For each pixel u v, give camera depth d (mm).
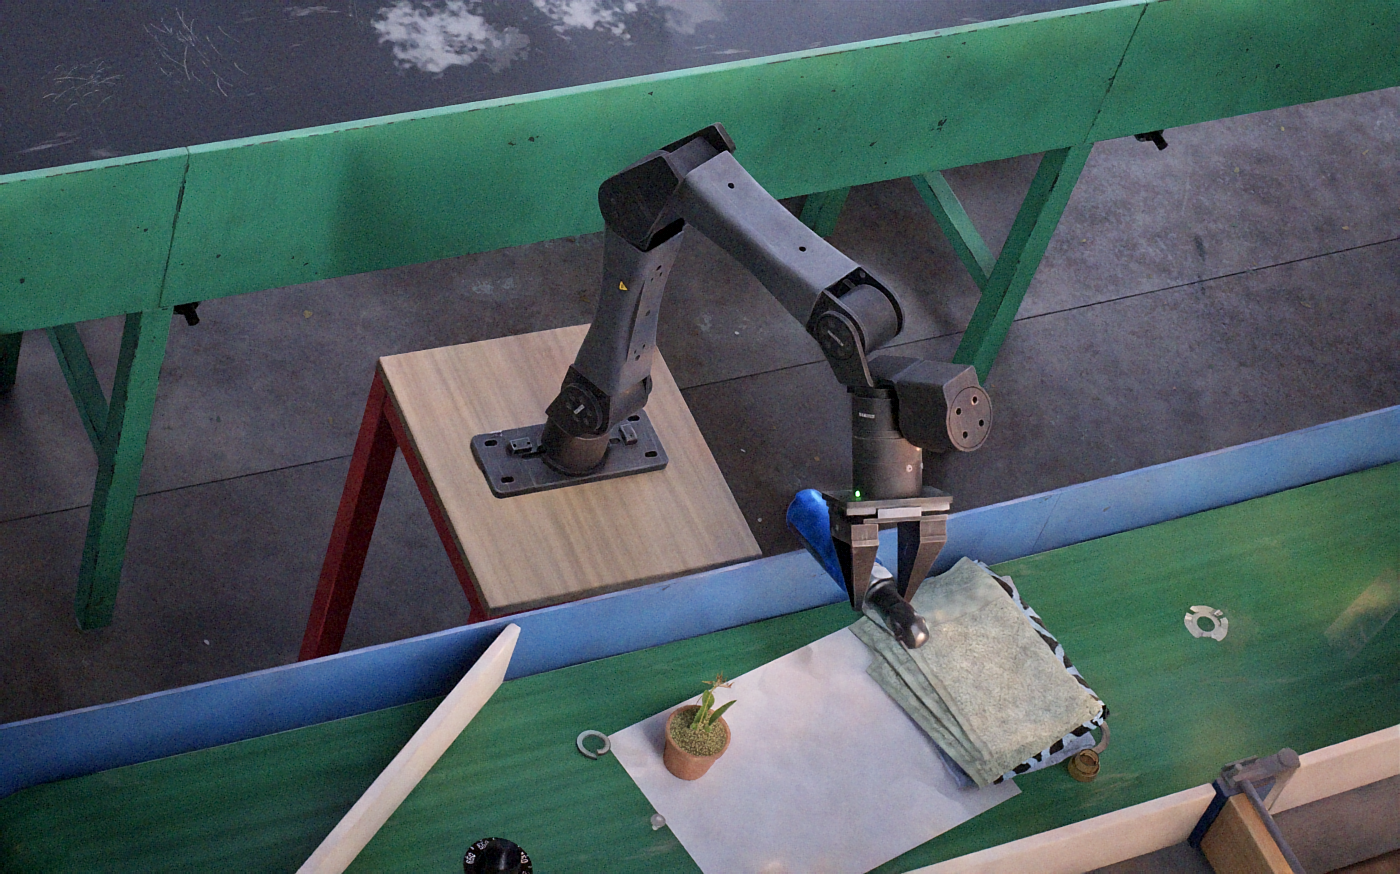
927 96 4265
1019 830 3230
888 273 5153
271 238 3920
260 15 4079
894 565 3384
